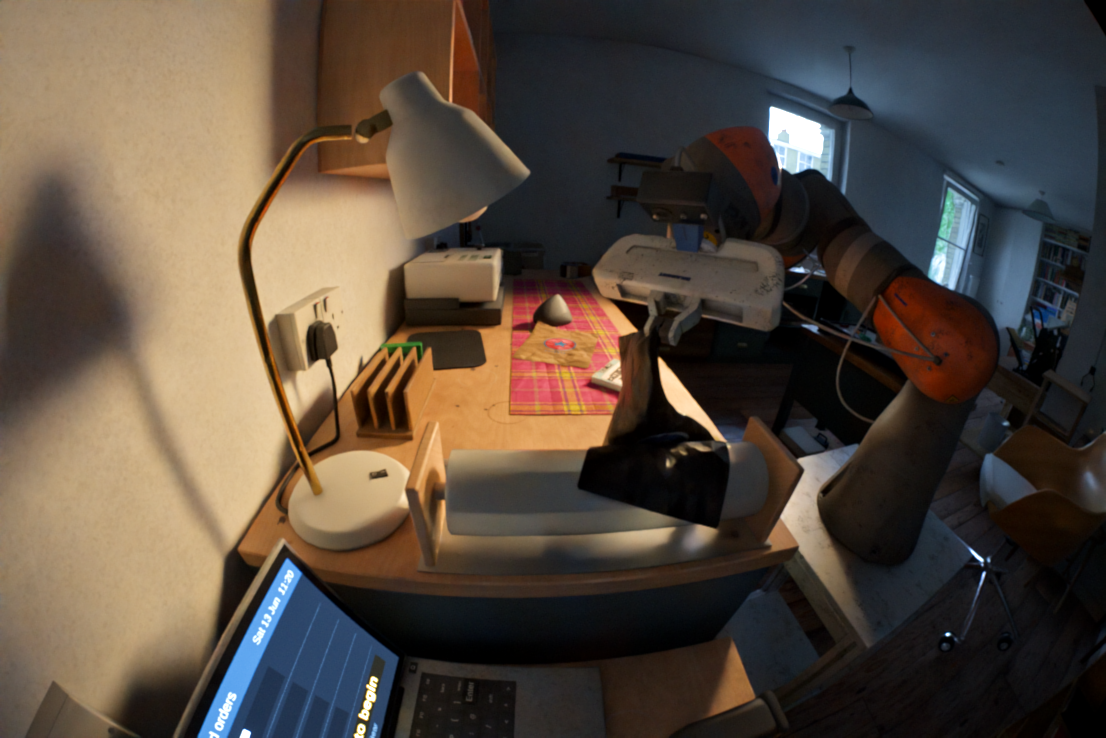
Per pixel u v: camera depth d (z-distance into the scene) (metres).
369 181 0.700
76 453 0.135
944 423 0.351
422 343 0.830
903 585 0.345
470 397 0.622
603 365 0.748
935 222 2.854
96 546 0.136
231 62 0.238
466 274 0.900
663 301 0.345
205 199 0.265
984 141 1.388
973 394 0.279
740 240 0.309
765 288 0.281
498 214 2.968
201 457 0.279
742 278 0.298
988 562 0.630
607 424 0.557
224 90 0.245
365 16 0.377
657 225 3.033
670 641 0.399
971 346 0.259
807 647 0.655
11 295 0.080
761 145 0.338
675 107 2.568
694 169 0.297
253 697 0.144
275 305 0.420
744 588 0.348
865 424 1.131
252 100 0.295
